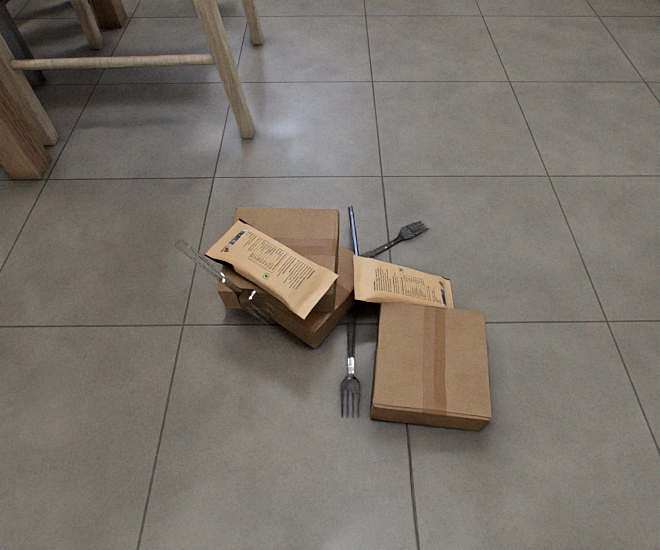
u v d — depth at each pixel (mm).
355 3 1331
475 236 814
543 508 561
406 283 690
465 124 1000
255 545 538
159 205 858
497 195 874
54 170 915
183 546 537
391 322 650
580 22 1270
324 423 622
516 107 1037
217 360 676
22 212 848
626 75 1116
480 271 770
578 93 1071
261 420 624
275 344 691
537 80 1101
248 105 1039
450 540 541
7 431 614
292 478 581
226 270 641
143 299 737
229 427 619
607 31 1241
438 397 586
